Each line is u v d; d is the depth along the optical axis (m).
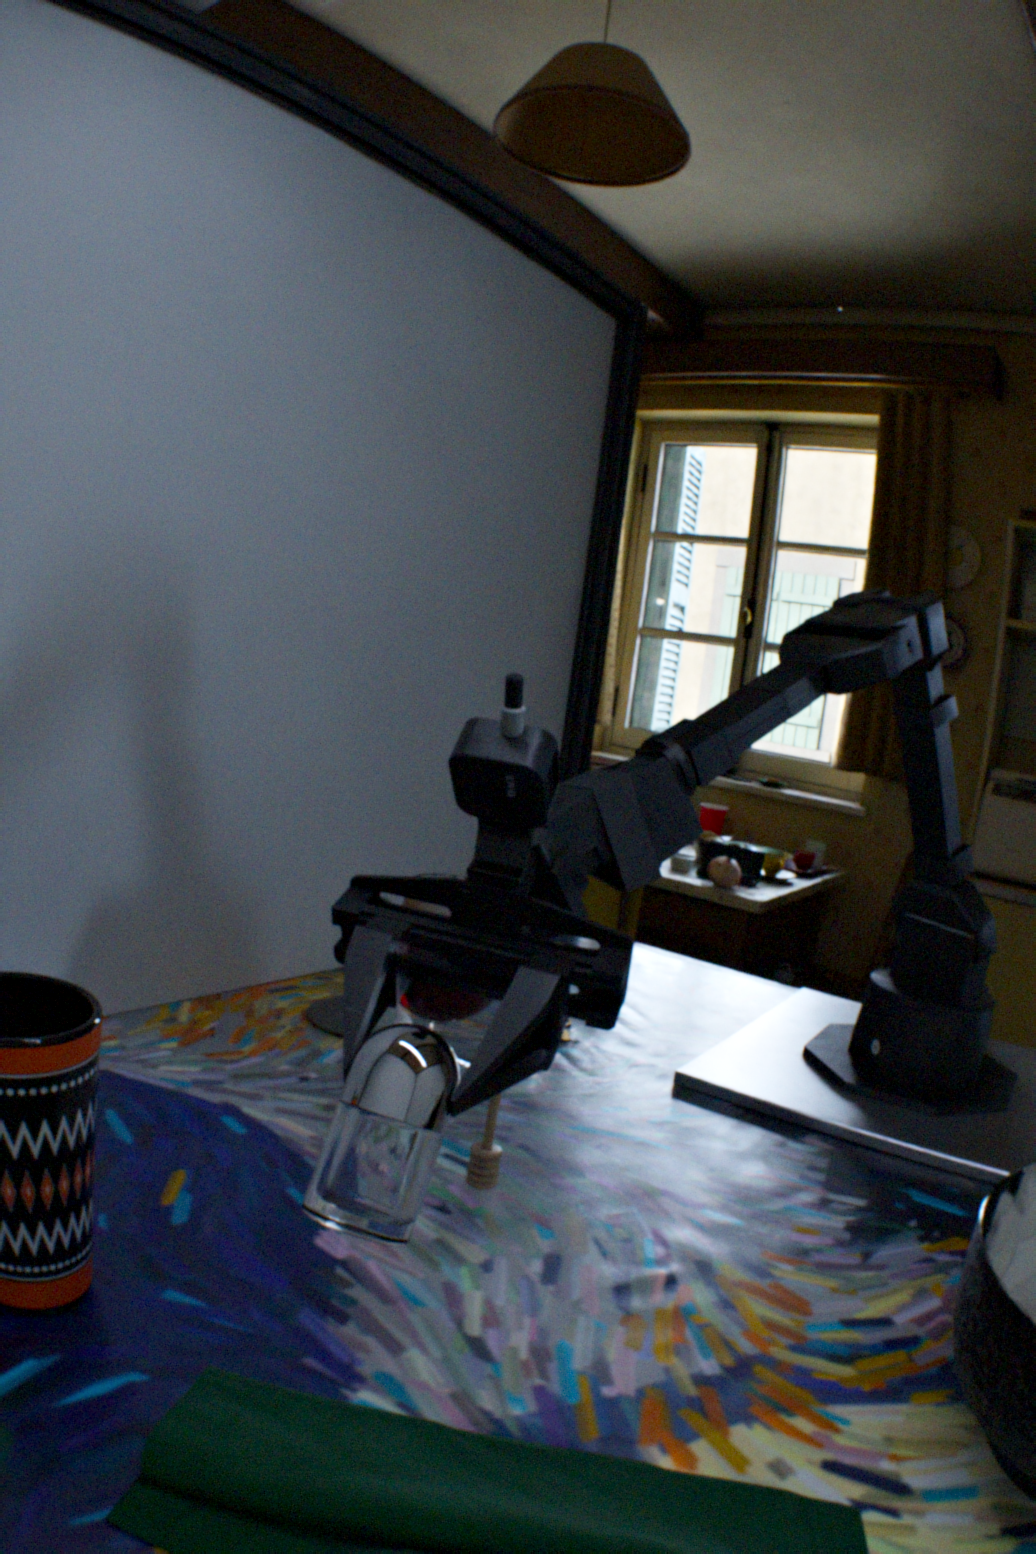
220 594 0.757
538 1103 0.710
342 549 0.856
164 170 0.599
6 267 0.528
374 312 0.816
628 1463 0.334
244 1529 0.270
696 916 2.391
